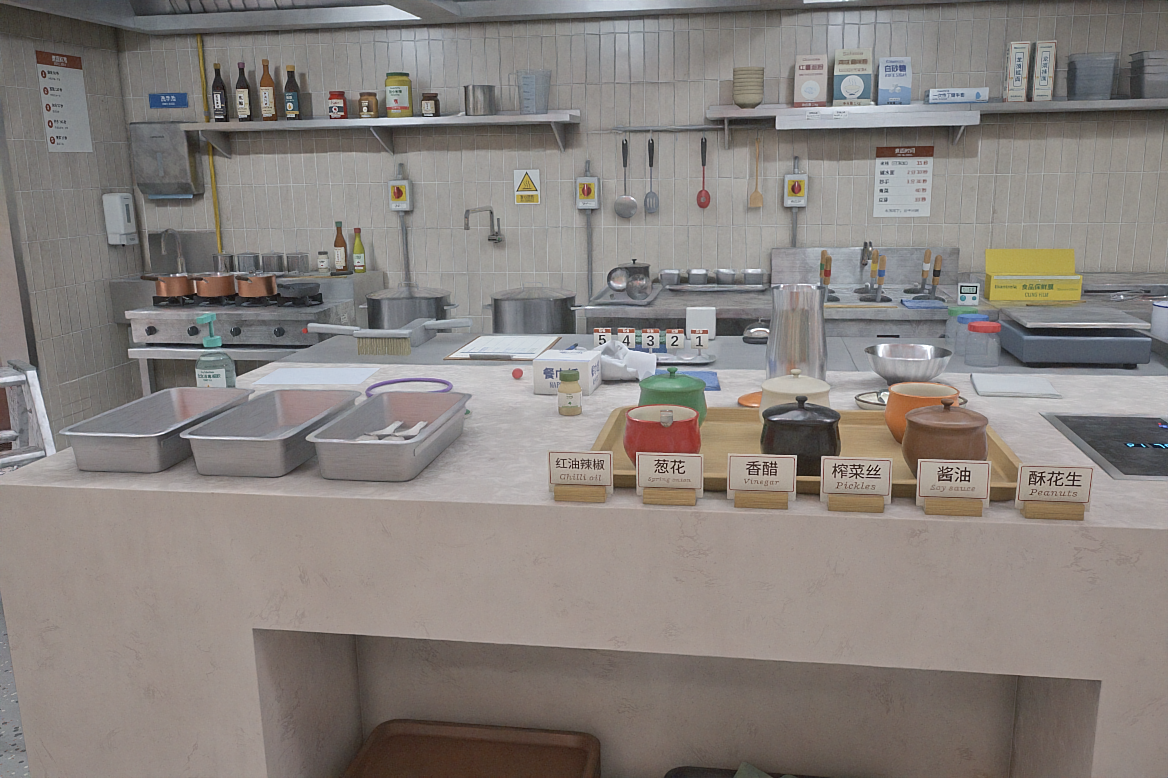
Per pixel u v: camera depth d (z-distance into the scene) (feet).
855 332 12.135
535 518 4.412
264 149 15.564
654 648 4.461
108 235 15.396
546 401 6.305
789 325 6.401
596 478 4.422
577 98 14.629
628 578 4.405
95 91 15.082
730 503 4.367
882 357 6.363
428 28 14.750
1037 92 13.147
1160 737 4.183
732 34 14.091
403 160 15.251
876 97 13.665
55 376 14.333
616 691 5.855
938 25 13.642
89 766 5.116
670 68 14.327
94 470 4.985
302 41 15.087
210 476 4.878
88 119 14.925
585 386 6.419
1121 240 13.885
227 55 15.321
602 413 5.978
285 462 4.855
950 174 14.052
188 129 14.728
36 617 4.960
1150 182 13.661
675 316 12.377
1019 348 7.112
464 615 4.576
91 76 14.985
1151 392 6.270
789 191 14.240
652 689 5.814
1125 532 4.016
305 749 5.383
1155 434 5.326
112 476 4.905
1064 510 4.090
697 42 14.189
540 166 14.939
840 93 13.579
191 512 4.684
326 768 5.661
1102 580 4.074
